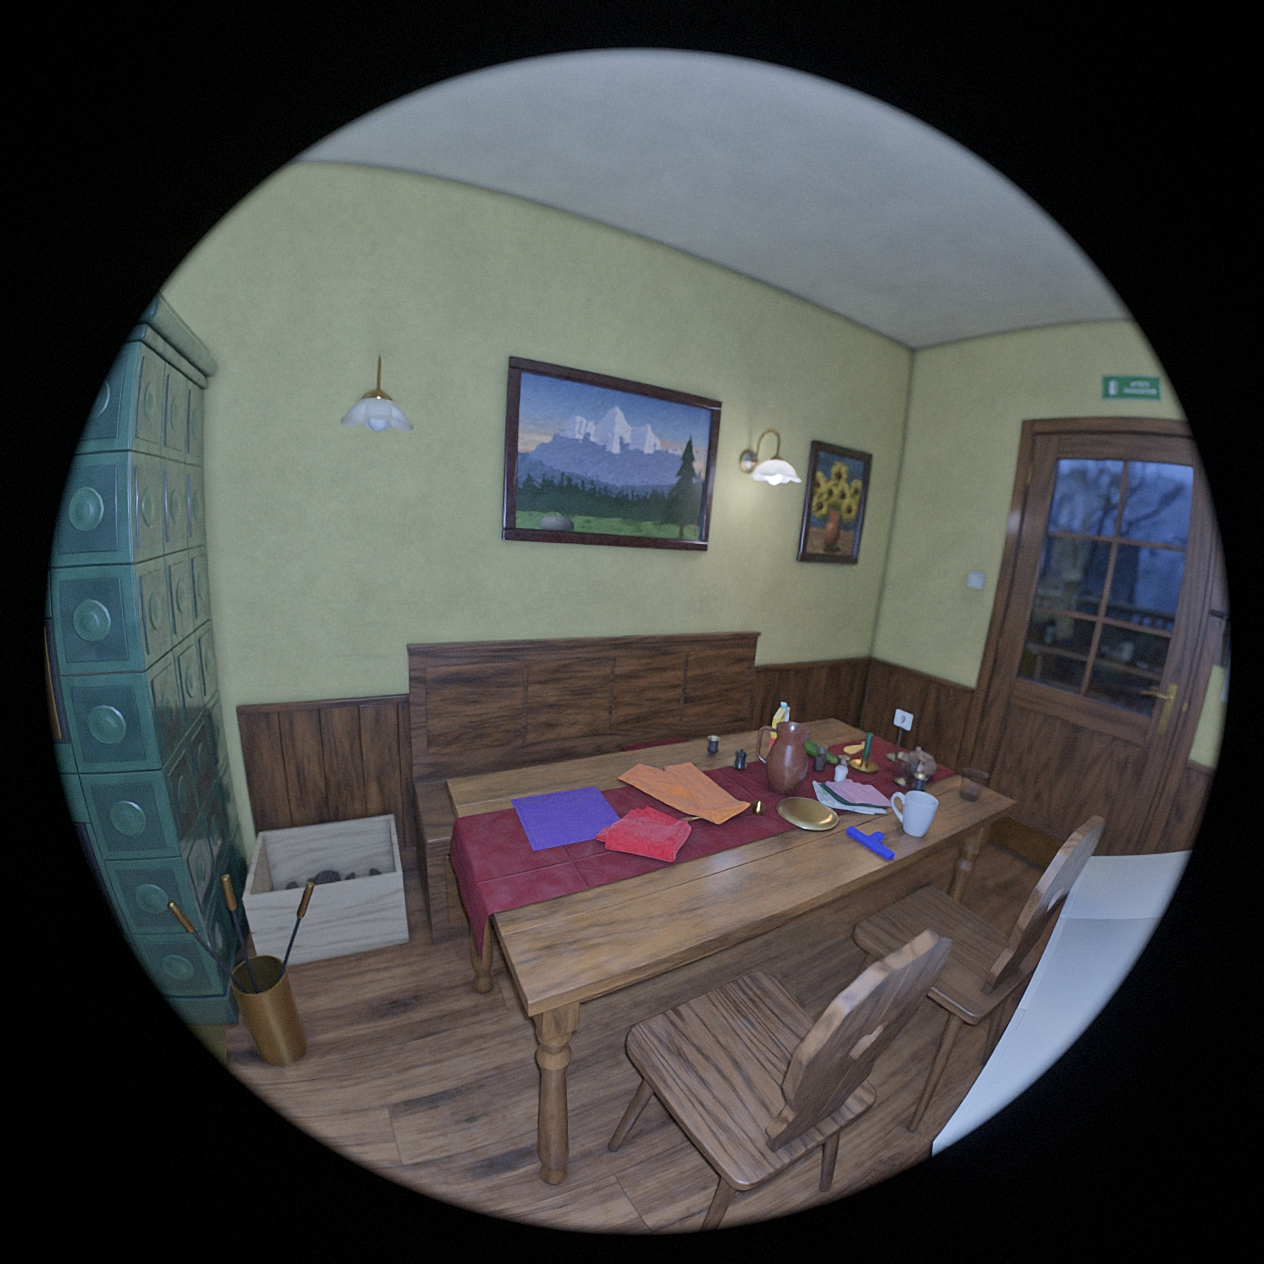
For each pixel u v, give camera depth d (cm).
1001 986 114.0
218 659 163.2
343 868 194.0
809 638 296.8
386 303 162.5
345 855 193.4
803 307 242.7
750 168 147.2
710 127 129.1
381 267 158.7
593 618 227.9
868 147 126.7
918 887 223.1
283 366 152.8
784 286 230.3
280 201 136.9
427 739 197.6
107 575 95.3
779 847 125.2
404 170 152.1
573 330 194.7
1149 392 180.8
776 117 120.7
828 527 282.1
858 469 283.3
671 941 93.0
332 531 172.3
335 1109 109.8
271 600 167.7
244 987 120.5
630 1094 127.6
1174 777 181.3
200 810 134.9
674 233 193.1
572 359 197.4
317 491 167.1
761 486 255.2
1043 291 187.4
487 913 96.2
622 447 214.6
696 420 228.1
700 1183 103.4
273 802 179.9
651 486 225.2
